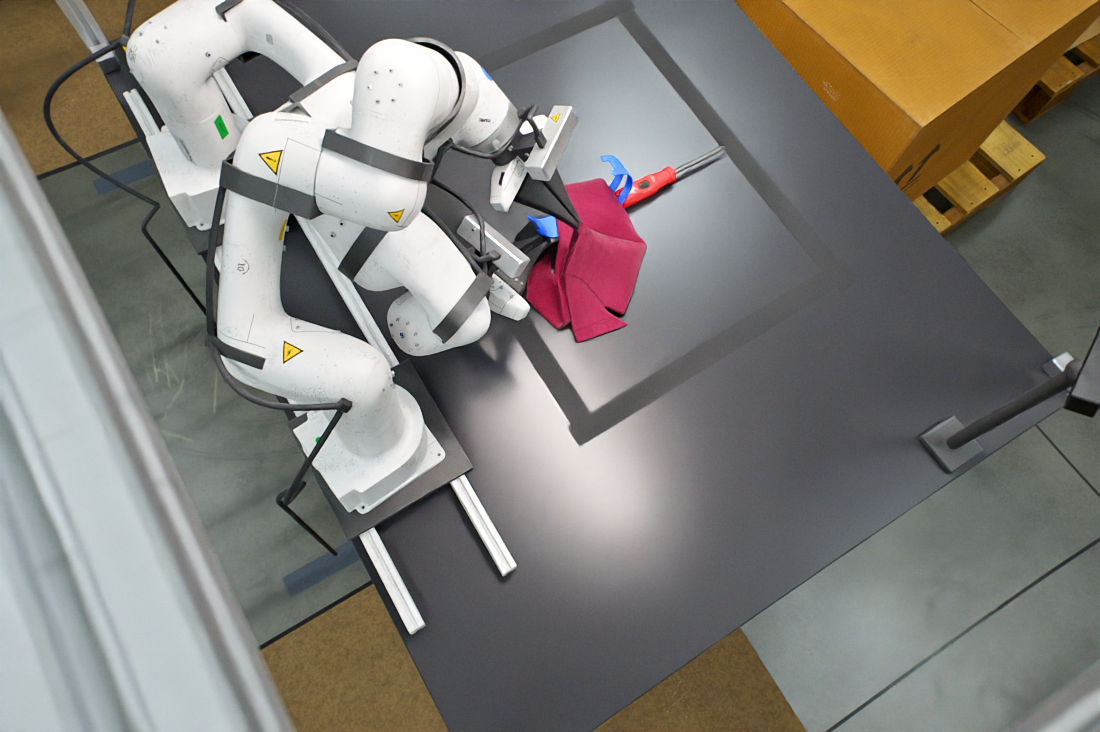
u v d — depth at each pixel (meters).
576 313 1.157
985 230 2.214
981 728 1.734
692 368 1.158
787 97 1.355
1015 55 1.545
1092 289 2.159
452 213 1.235
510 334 1.163
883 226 1.267
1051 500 1.932
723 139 1.315
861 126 1.586
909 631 1.799
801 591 1.819
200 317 1.994
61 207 2.088
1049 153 2.322
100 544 0.126
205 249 1.159
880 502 1.098
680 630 1.020
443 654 0.994
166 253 2.055
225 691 0.120
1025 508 1.921
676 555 1.055
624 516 1.071
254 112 1.286
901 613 1.813
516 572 1.036
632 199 1.238
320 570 1.780
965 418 1.151
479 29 1.375
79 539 0.127
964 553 1.872
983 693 1.760
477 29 1.375
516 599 1.023
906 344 1.191
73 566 0.131
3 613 0.122
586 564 1.045
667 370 1.155
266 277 0.801
